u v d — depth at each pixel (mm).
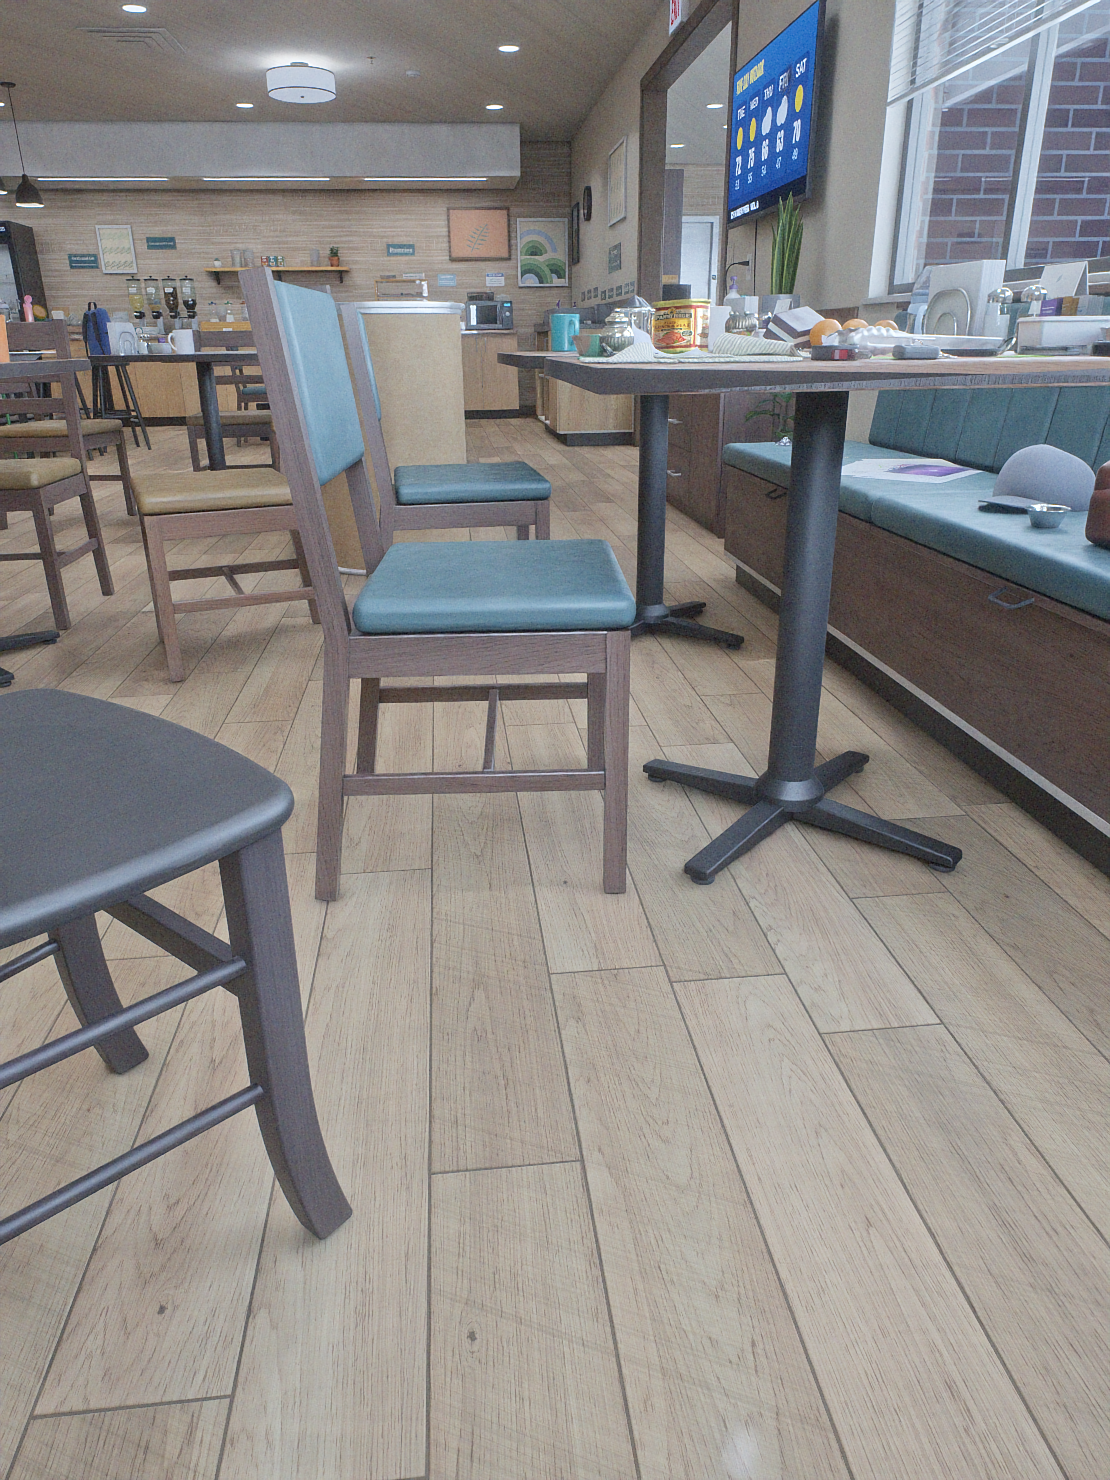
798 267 4144
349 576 3556
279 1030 812
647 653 2630
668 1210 945
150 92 8197
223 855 704
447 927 1409
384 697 1782
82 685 2446
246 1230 931
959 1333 825
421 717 2203
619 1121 1054
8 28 6512
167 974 1313
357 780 1412
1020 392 2422
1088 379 1100
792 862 1569
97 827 705
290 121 9333
